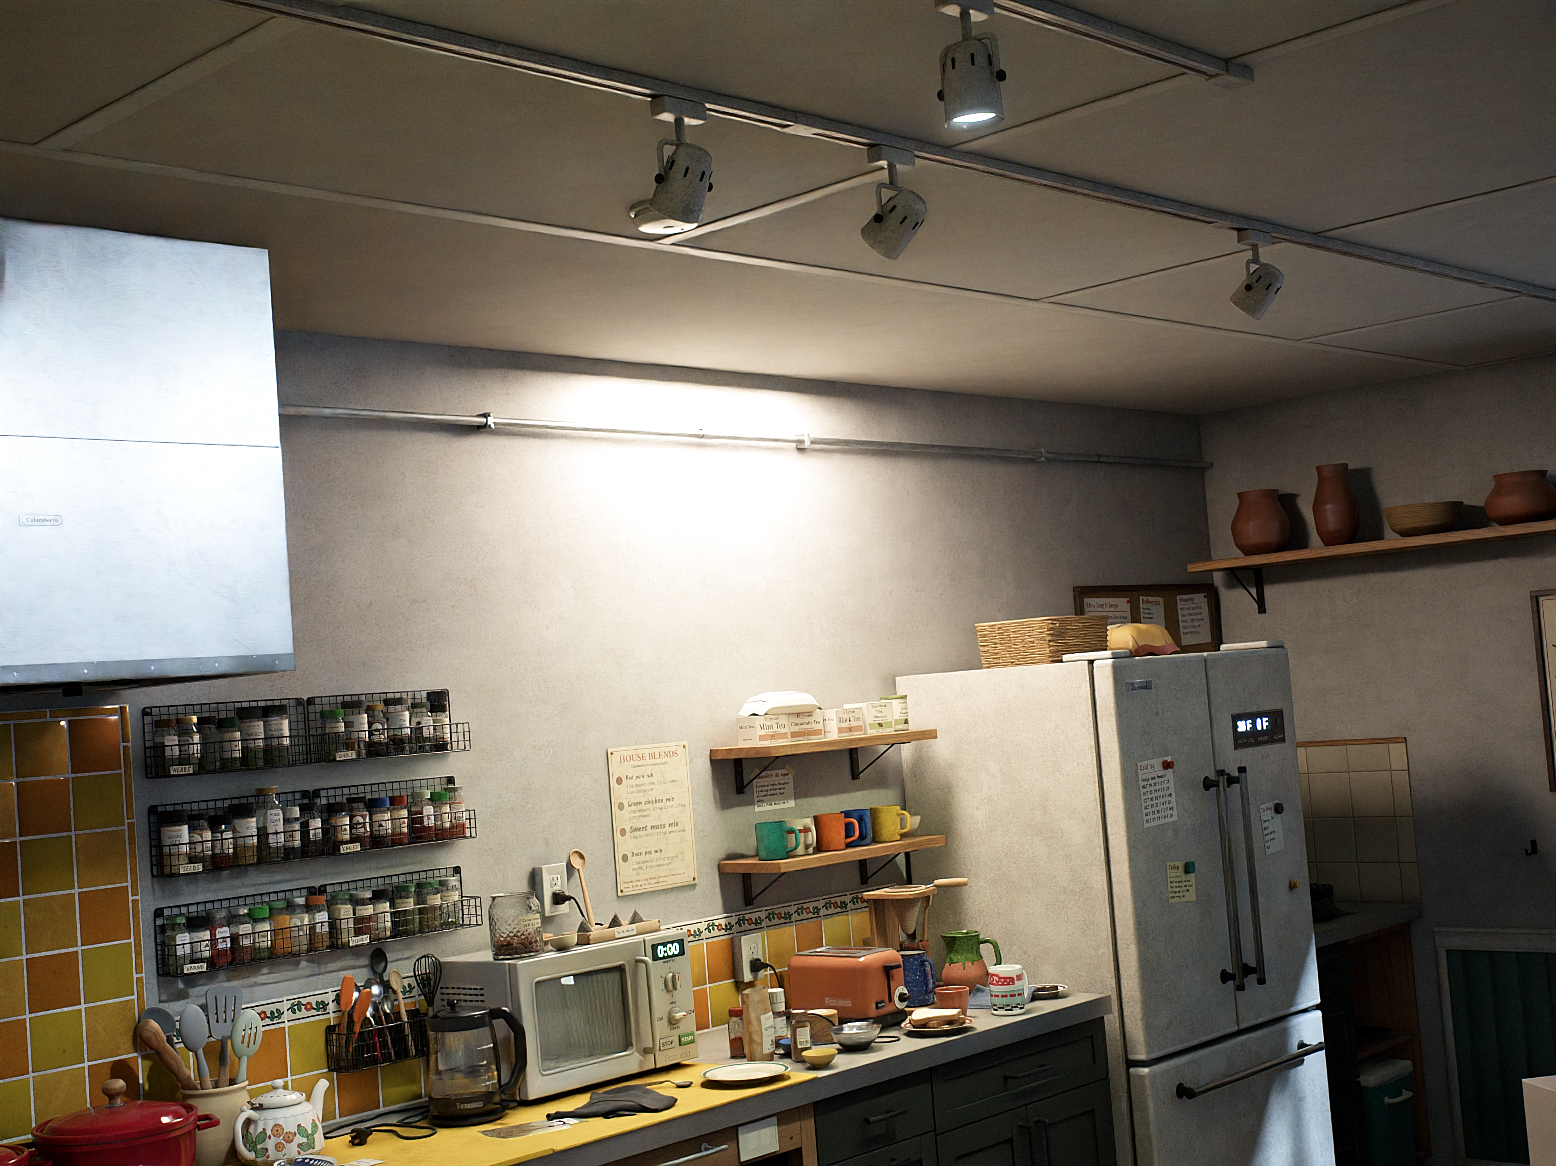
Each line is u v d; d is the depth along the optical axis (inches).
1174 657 211.15
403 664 176.12
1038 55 111.51
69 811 152.00
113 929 153.64
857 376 219.70
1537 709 244.42
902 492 228.49
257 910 160.63
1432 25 111.62
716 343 192.90
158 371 134.47
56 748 151.76
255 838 161.00
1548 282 194.86
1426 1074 254.74
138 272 134.11
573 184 131.03
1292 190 148.33
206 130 113.39
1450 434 251.74
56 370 129.17
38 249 129.09
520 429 188.42
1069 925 206.61
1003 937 212.49
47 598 127.17
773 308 177.81
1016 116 123.23
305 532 170.13
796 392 217.06
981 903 214.48
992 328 196.41
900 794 223.05
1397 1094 248.37
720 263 157.96
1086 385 240.02
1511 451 246.35
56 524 128.01
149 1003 155.64
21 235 128.34
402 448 178.32
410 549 177.88
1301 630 266.27
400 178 126.40
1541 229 169.43
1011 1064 190.58
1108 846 203.86
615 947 172.92
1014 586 242.18
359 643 172.99
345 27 96.63
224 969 157.28
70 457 129.24
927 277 169.55
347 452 174.03
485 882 180.27
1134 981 201.21
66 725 152.57
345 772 170.68
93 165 118.46
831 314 182.72
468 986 169.55
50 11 93.41
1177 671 211.31
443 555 180.45
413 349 180.28
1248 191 147.57
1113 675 202.80
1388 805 257.63
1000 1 100.11
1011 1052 190.31
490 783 181.78
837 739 203.19
